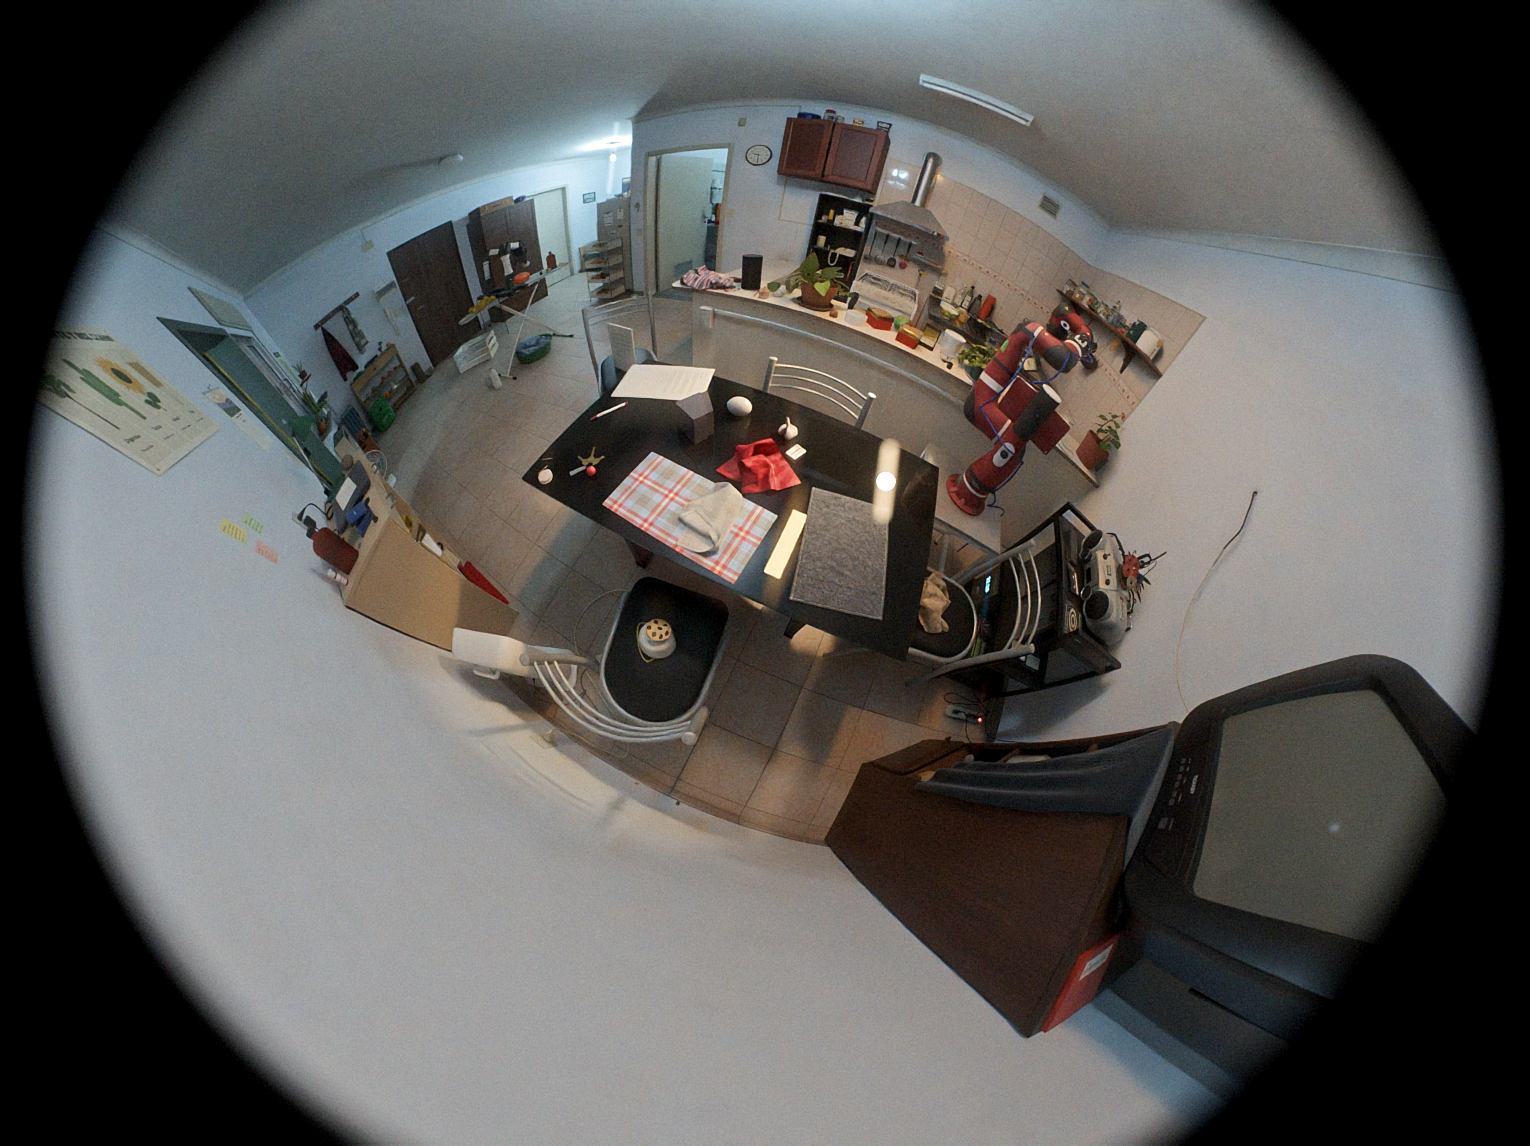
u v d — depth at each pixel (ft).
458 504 4.924
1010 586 3.972
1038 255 3.596
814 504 2.864
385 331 3.893
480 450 5.663
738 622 4.733
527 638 4.079
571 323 8.788
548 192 6.319
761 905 1.258
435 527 4.570
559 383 6.940
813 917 1.147
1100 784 0.686
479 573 4.176
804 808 3.459
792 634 4.520
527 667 2.696
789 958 0.612
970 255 4.889
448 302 6.259
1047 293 4.357
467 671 2.744
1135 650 1.831
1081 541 3.005
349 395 3.525
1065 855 0.482
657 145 3.860
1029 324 2.111
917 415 4.762
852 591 2.516
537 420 6.230
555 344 7.995
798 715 4.167
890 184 4.031
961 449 4.835
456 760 1.133
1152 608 1.746
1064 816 0.716
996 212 3.277
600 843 1.408
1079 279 3.266
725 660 4.443
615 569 4.861
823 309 4.063
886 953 0.604
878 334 3.986
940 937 0.598
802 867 2.163
